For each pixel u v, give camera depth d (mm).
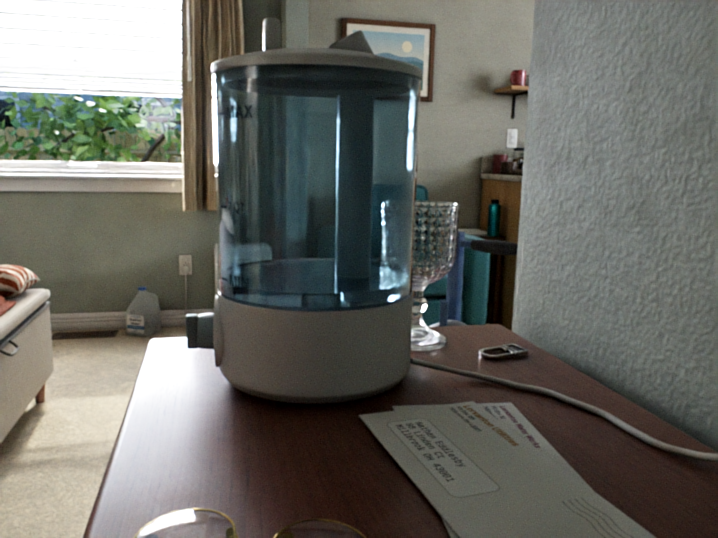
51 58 3263
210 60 3255
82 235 3416
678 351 539
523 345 707
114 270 3488
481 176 3851
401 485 398
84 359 2994
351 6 3512
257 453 437
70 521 1677
